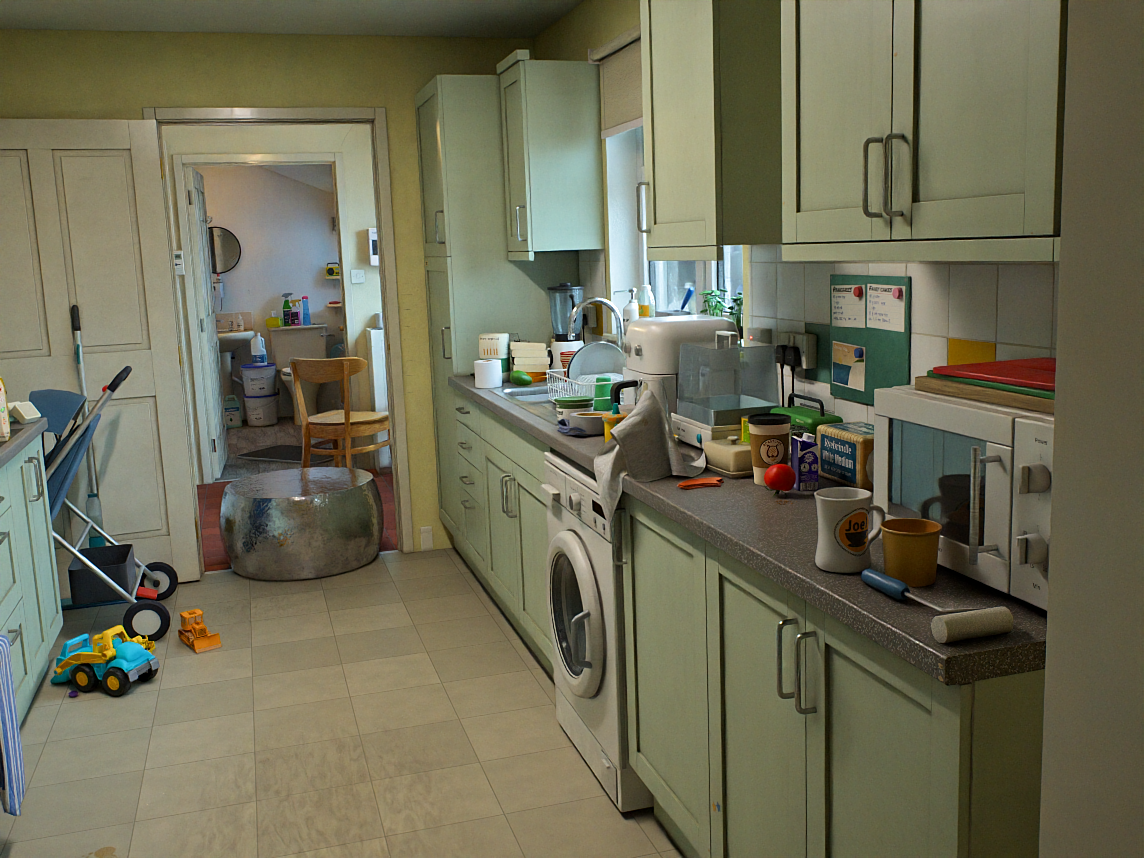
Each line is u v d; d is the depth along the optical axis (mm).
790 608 1798
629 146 4257
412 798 2889
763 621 1919
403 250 5047
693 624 2238
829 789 1737
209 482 7054
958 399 1655
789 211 2222
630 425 2419
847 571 1697
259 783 3004
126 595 4130
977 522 1523
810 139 2134
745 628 1994
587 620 2743
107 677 3641
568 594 3109
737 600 2018
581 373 3635
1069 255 867
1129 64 794
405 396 5148
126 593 4133
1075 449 879
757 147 2571
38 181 4457
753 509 2129
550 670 3662
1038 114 1517
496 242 4563
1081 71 839
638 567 2540
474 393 4062
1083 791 902
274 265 9713
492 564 4173
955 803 1399
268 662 3901
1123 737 855
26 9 4130
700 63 2596
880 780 1586
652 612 2472
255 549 4821
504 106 4430
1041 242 1532
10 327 4496
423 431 5198
